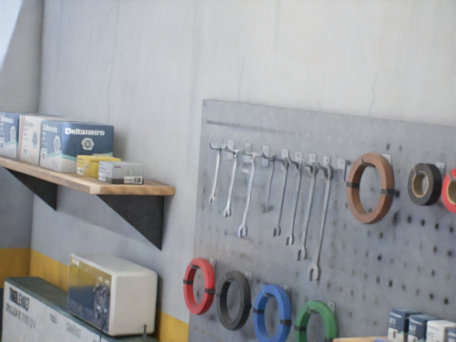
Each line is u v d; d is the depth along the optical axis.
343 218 2.217
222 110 2.641
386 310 2.094
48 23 3.674
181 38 2.862
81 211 3.402
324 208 2.211
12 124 3.389
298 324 2.270
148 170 3.011
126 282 2.865
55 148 3.081
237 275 2.487
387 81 2.131
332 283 2.245
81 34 3.431
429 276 1.991
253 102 2.551
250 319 2.512
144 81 3.044
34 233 3.744
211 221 2.675
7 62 3.684
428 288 1.993
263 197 2.476
